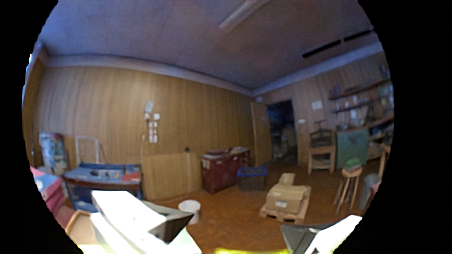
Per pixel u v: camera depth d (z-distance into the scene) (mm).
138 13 891
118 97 1529
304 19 874
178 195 1700
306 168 1876
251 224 815
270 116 4361
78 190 446
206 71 2676
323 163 1460
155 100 1939
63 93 771
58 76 640
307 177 1460
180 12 1056
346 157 861
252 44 1727
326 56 1496
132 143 1546
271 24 1198
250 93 3879
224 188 1951
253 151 3341
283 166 2553
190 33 1469
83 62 1066
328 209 398
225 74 2864
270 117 4471
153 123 1831
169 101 2101
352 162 356
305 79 2288
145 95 1839
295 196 740
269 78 3065
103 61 1364
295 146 3947
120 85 1574
